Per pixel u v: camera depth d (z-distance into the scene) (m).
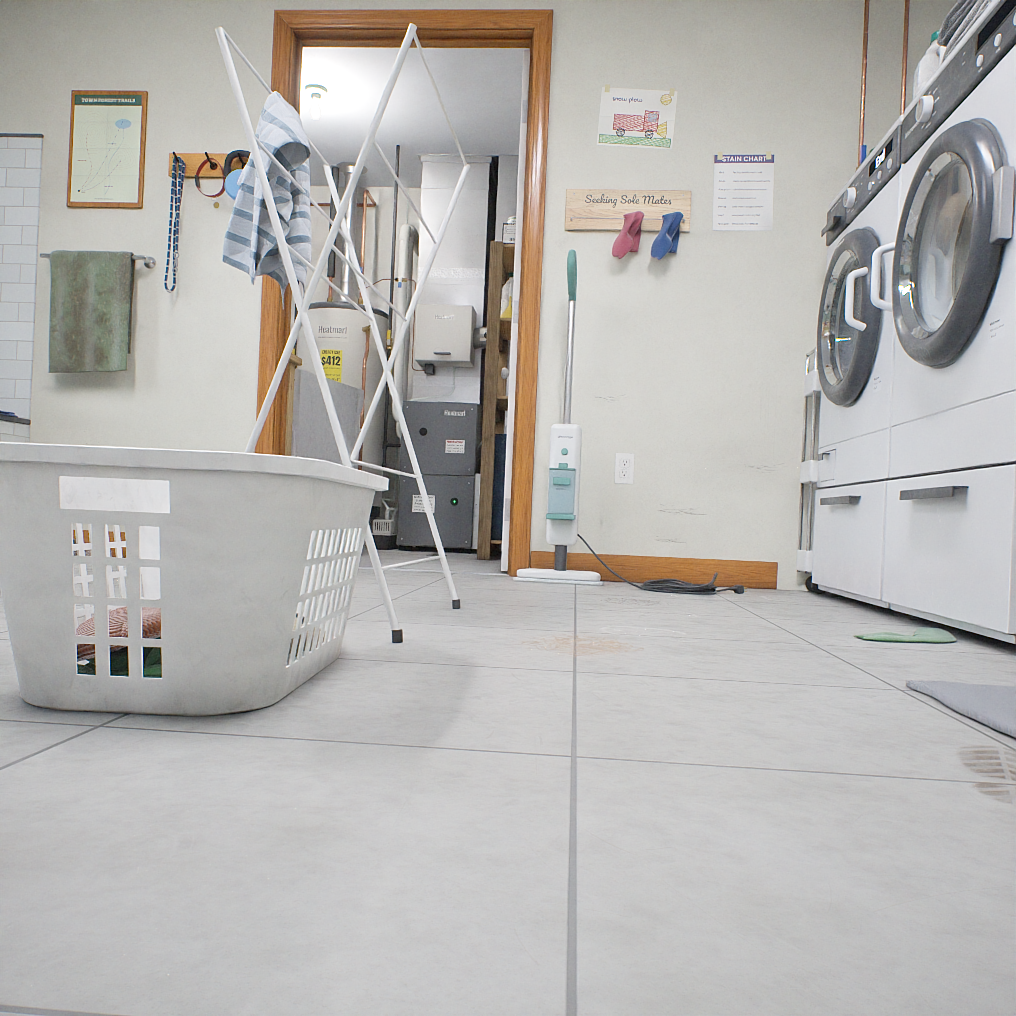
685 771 0.777
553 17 3.277
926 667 1.456
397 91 4.538
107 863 0.526
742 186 3.220
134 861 0.531
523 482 3.258
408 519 5.115
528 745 0.843
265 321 3.338
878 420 2.436
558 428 3.085
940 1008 0.405
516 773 0.749
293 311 5.925
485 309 5.422
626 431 3.249
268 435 3.336
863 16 3.191
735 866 0.564
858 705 1.109
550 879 0.531
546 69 3.264
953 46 2.174
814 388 3.048
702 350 3.229
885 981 0.427
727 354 3.222
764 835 0.624
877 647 1.685
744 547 3.214
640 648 1.532
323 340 5.306
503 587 2.744
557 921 0.476
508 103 4.617
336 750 0.796
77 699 0.898
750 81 3.221
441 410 5.103
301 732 0.855
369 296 5.886
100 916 0.459
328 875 0.523
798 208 3.205
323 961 0.423
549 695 1.088
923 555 2.068
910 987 0.423
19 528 0.875
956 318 1.845
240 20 3.368
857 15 3.193
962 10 2.138
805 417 3.164
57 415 3.416
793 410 3.203
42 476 0.865
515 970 0.422
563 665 1.317
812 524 3.196
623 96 3.254
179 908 0.472
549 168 3.275
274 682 0.956
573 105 3.270
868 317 2.445
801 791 0.733
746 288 3.218
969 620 1.814
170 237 3.317
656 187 3.245
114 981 0.397
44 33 3.428
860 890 0.535
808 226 3.202
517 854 0.568
